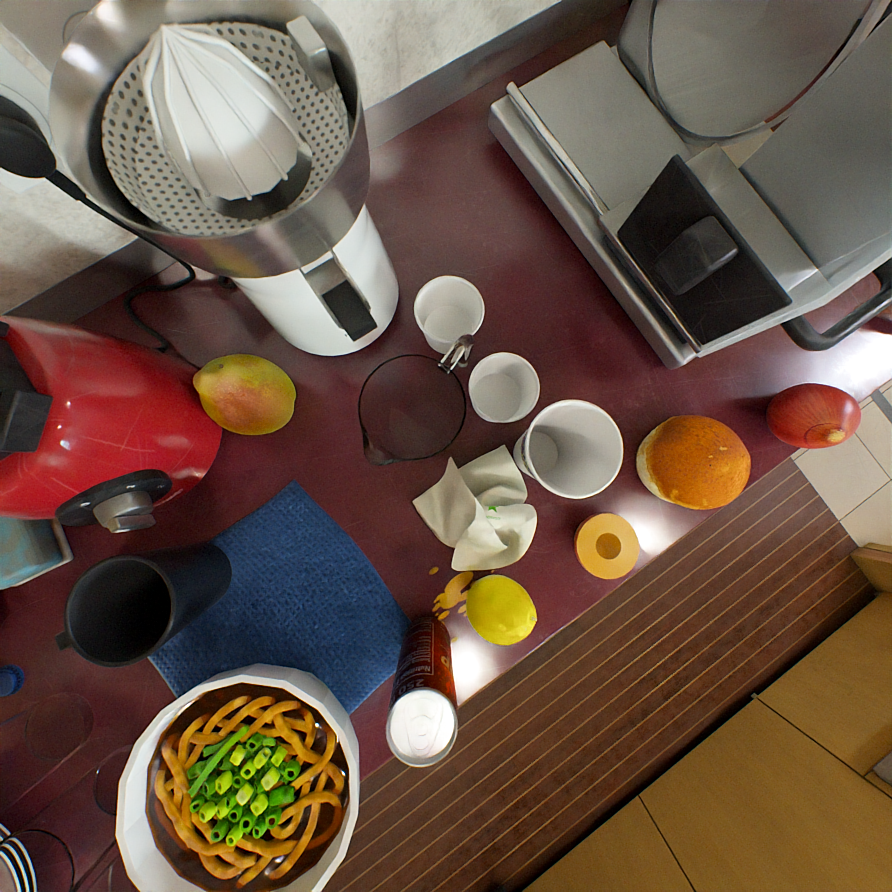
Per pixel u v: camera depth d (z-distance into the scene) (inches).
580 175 14.19
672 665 48.55
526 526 12.87
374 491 14.70
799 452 52.31
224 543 14.22
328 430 14.89
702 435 12.69
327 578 14.24
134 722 13.49
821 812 34.75
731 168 14.11
